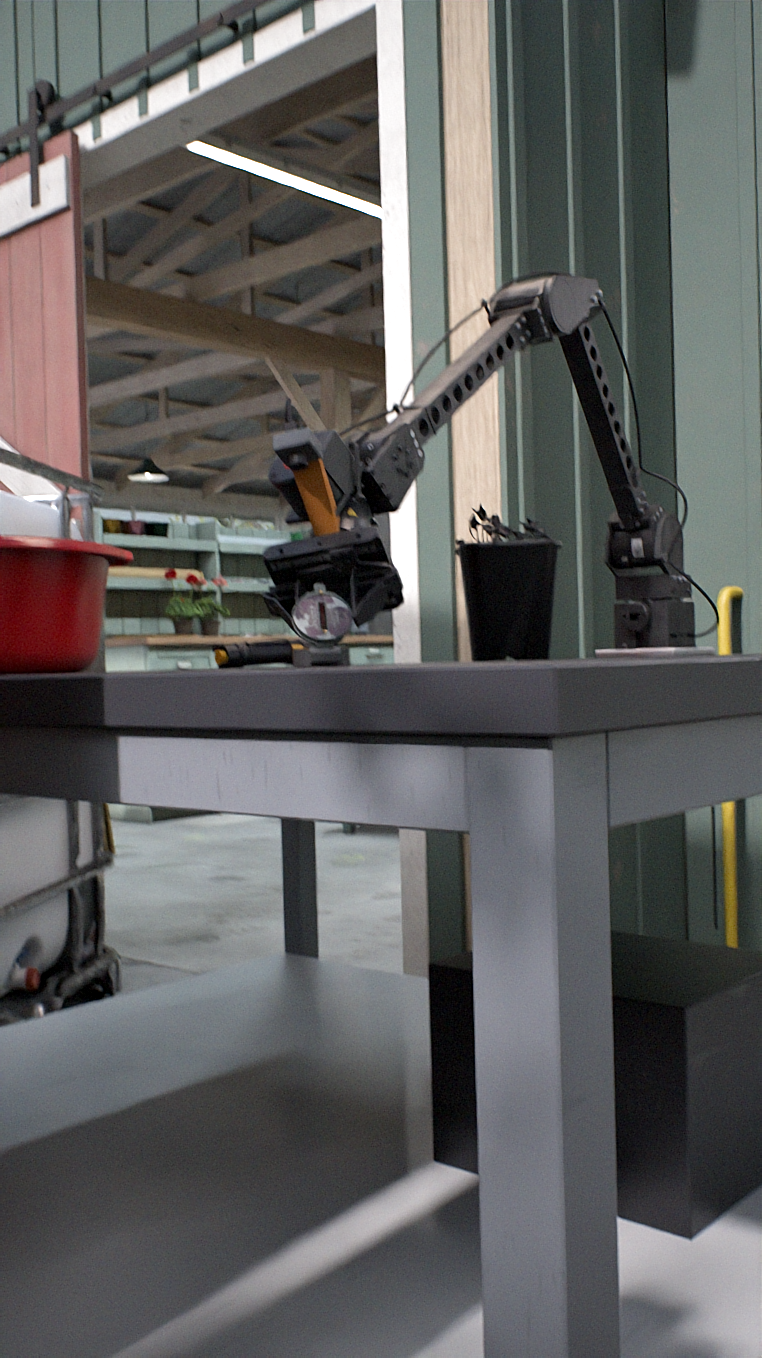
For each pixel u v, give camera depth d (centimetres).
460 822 58.1
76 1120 149.9
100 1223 121.9
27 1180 132.7
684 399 294.9
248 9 287.4
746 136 281.5
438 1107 133.8
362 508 123.6
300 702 63.3
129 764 74.1
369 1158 136.0
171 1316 104.0
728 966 129.5
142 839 569.9
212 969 321.6
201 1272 111.4
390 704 59.4
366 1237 117.3
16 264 353.2
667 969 128.9
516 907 56.2
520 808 55.9
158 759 72.3
